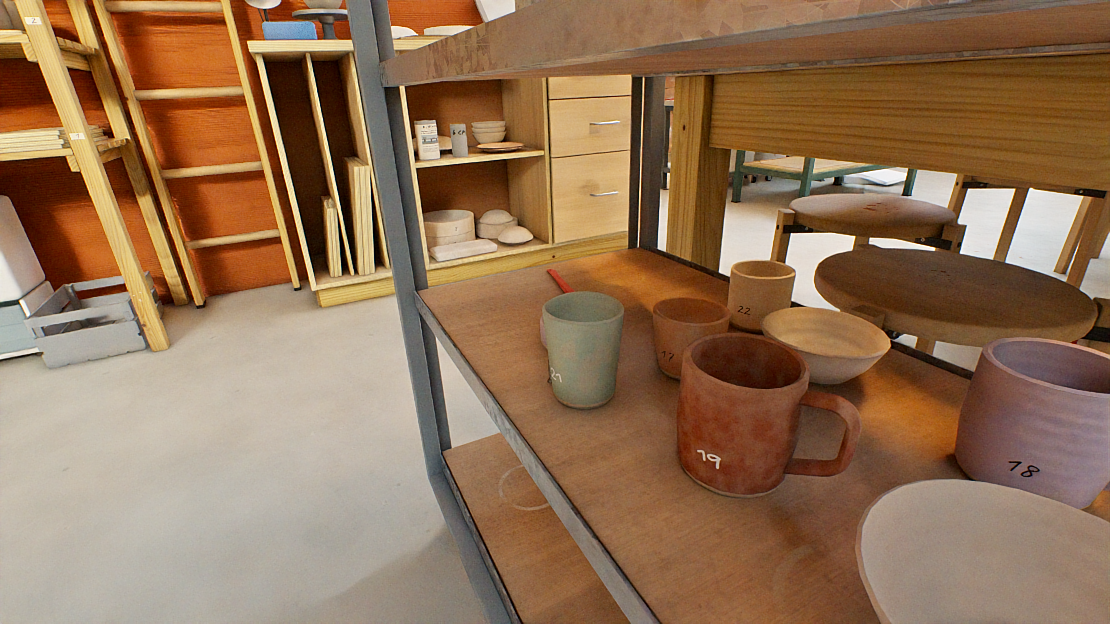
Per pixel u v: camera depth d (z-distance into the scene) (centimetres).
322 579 83.8
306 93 199.6
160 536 93.4
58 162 174.7
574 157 210.7
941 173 398.1
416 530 92.5
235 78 188.7
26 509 101.0
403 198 70.1
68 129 136.6
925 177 385.5
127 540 92.8
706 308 50.8
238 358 158.0
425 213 230.6
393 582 82.7
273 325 180.2
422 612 77.7
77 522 97.3
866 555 23.3
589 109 206.2
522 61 26.2
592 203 222.3
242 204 203.9
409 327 74.9
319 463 110.7
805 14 12.1
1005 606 25.3
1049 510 25.4
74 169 140.0
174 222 184.8
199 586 83.4
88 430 125.4
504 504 75.2
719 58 37.0
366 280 192.3
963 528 26.6
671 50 19.4
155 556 89.3
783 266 58.6
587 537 32.4
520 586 62.6
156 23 173.5
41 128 164.7
